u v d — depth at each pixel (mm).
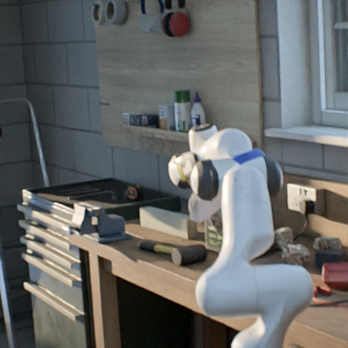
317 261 2702
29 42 5130
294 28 3192
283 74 3190
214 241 2927
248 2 3242
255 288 1941
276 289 1941
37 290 4037
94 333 3659
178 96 3601
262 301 1942
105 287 3351
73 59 4641
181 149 3784
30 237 4112
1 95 5179
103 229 3191
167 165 3945
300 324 2211
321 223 3006
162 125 3739
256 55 3245
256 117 3294
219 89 3478
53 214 3821
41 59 5008
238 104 3382
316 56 3207
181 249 2788
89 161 4633
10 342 4530
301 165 3140
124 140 4221
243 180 2060
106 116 4351
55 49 4825
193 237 3158
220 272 1965
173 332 3836
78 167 4761
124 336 3726
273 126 3248
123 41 4102
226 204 2058
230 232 2020
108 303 3365
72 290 3731
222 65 3439
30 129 5288
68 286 3766
